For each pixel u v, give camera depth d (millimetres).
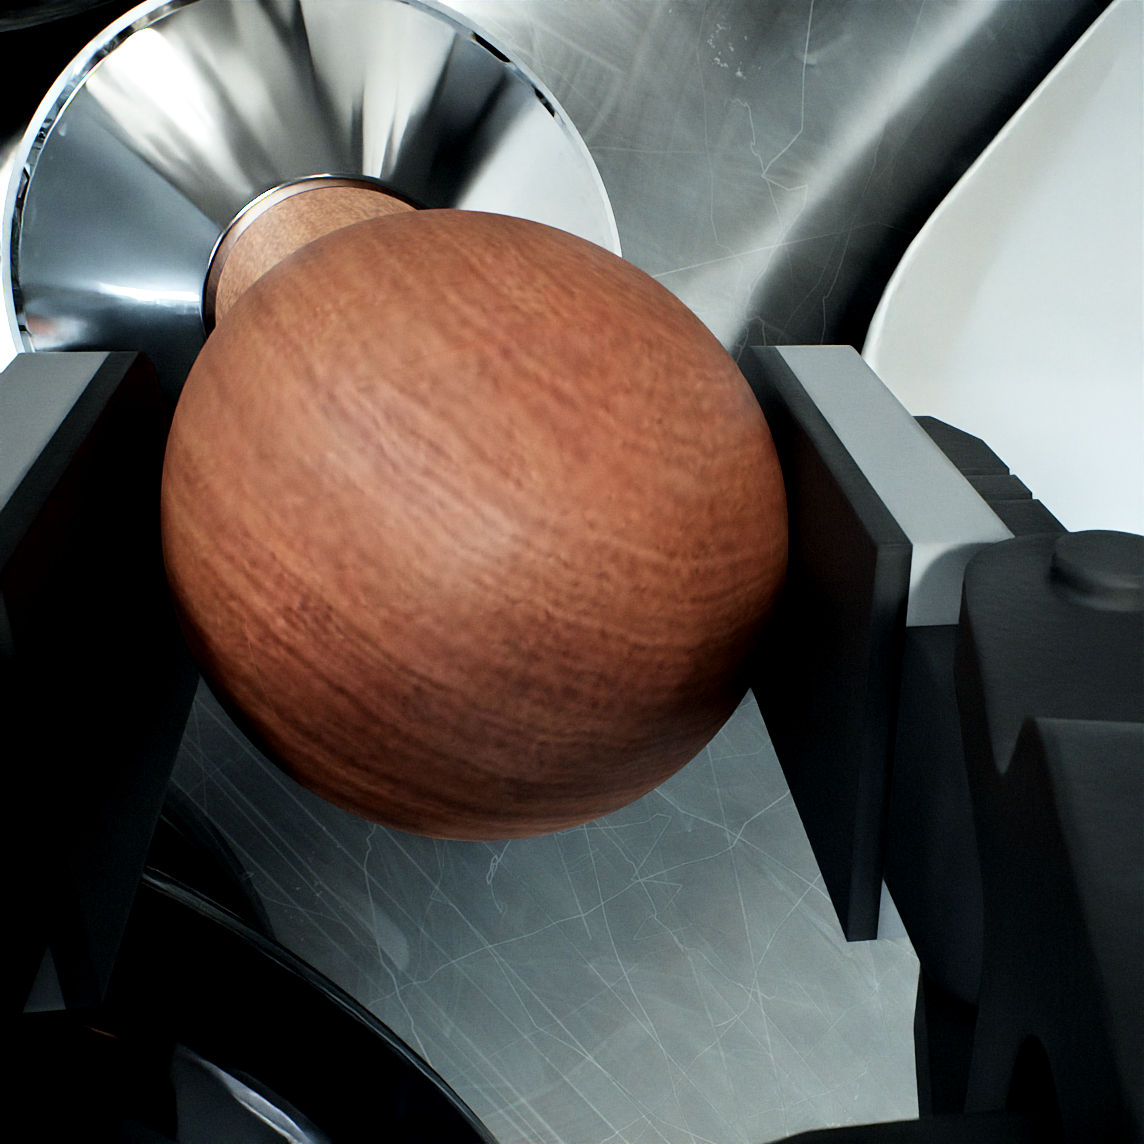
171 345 134
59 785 66
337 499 71
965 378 191
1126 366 157
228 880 216
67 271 132
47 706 65
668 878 271
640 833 267
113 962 73
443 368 71
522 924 263
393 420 70
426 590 70
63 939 69
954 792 64
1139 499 156
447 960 259
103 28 131
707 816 272
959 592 69
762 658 87
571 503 71
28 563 64
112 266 132
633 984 273
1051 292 174
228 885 215
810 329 259
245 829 241
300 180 131
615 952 271
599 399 73
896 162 259
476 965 261
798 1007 288
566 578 72
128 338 134
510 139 141
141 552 85
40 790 65
